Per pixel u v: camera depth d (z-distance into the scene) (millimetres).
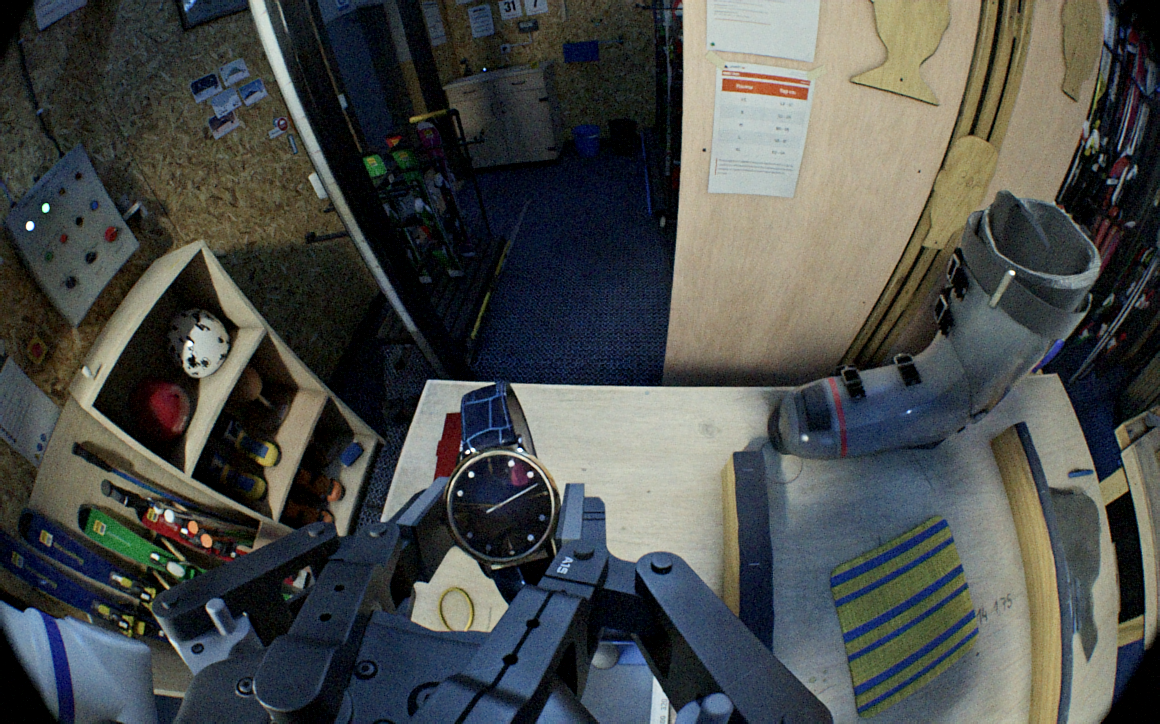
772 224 775
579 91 2973
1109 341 695
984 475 325
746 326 1051
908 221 679
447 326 1662
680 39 1413
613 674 284
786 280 896
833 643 264
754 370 1215
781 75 514
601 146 3390
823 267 843
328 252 1663
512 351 1805
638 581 73
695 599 62
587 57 2650
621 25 2447
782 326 1032
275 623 55
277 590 59
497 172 3242
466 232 1884
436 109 2678
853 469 391
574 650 57
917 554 295
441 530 108
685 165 700
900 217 678
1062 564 146
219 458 818
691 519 391
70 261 331
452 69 2709
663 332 1785
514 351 1810
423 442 493
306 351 1539
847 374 382
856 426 345
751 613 263
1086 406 921
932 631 226
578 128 3178
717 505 397
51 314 309
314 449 1418
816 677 244
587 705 263
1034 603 163
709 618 56
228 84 836
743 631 51
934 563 280
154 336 719
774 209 744
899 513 338
